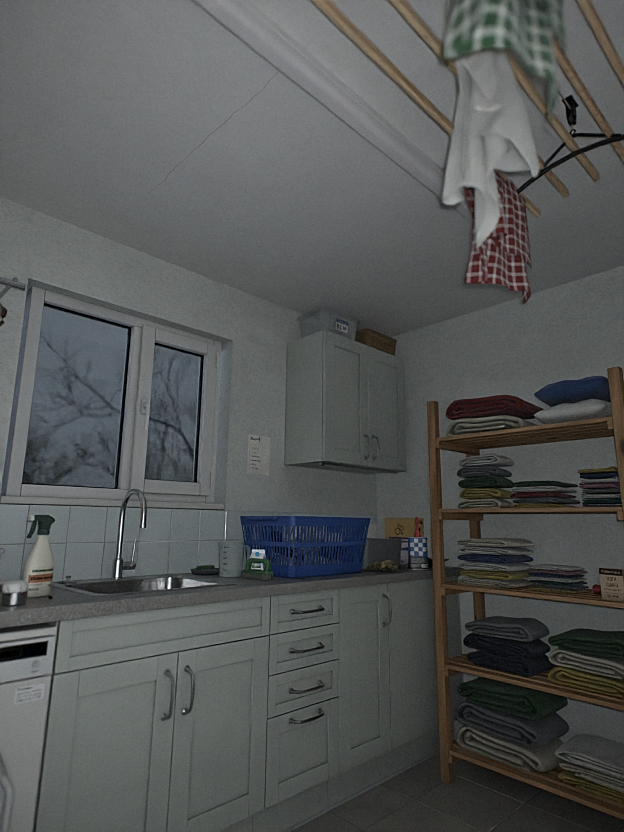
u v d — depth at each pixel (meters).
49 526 1.688
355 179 1.950
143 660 1.636
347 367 2.947
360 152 1.810
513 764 2.250
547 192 2.019
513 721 2.274
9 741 1.368
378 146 1.692
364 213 2.160
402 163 1.770
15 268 2.088
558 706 2.311
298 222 2.229
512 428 2.492
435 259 2.526
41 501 2.040
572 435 2.466
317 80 1.455
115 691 1.573
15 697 1.389
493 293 2.889
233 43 1.413
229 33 1.385
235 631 1.880
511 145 1.202
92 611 1.511
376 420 3.065
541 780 2.139
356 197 2.056
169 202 2.104
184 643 1.738
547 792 2.333
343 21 1.131
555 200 2.068
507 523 2.798
